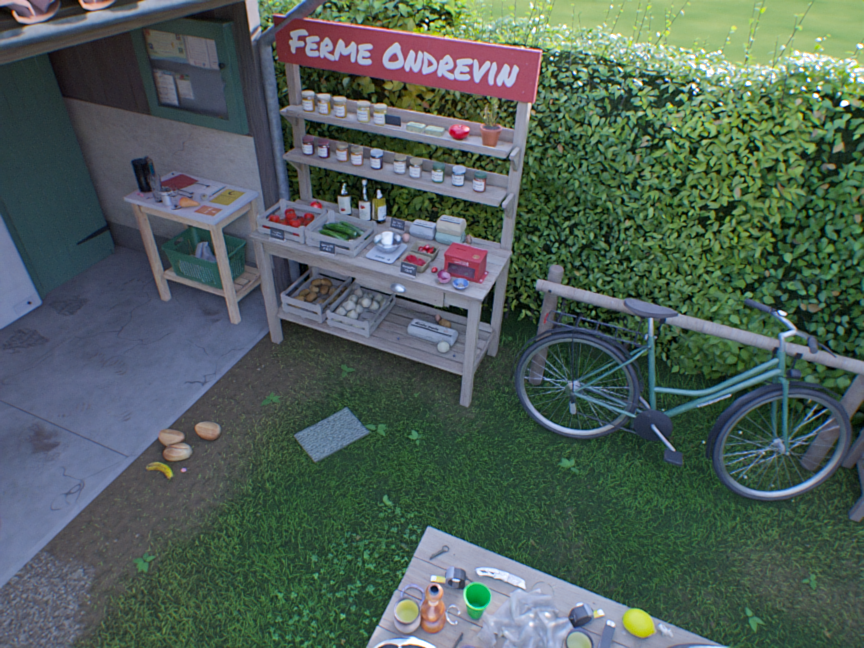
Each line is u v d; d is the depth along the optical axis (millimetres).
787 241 3111
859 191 2844
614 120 3177
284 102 3881
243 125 3644
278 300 4418
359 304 3887
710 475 3285
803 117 2952
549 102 3363
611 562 2861
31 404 3535
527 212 3838
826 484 3259
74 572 2745
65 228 4356
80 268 4606
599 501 3131
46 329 4079
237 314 4151
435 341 3722
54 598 2648
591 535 2972
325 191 4246
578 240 3558
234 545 2874
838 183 2982
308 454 3306
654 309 2931
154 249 4115
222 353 3939
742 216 3074
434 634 1827
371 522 2994
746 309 3398
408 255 3343
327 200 4158
